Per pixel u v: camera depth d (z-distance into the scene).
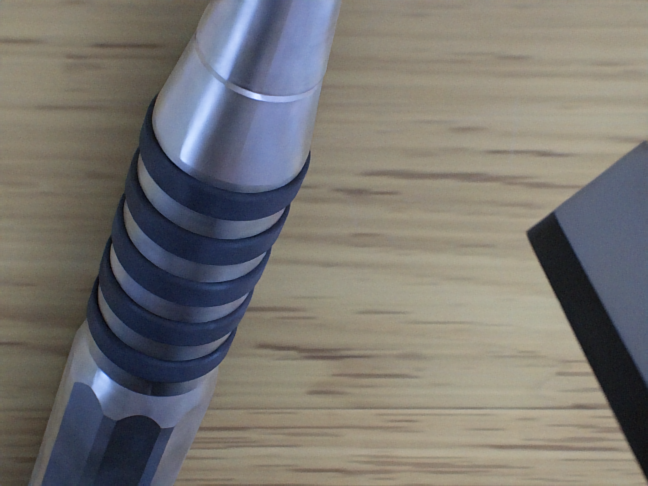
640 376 0.052
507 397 0.152
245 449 0.159
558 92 0.119
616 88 0.119
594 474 0.163
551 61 0.117
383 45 0.115
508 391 0.151
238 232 0.113
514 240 0.133
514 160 0.125
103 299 0.125
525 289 0.139
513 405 0.153
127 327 0.123
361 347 0.145
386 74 0.118
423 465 0.162
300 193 0.128
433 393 0.151
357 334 0.144
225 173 0.107
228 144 0.106
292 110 0.105
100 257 0.134
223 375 0.149
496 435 0.157
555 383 0.150
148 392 0.128
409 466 0.162
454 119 0.121
